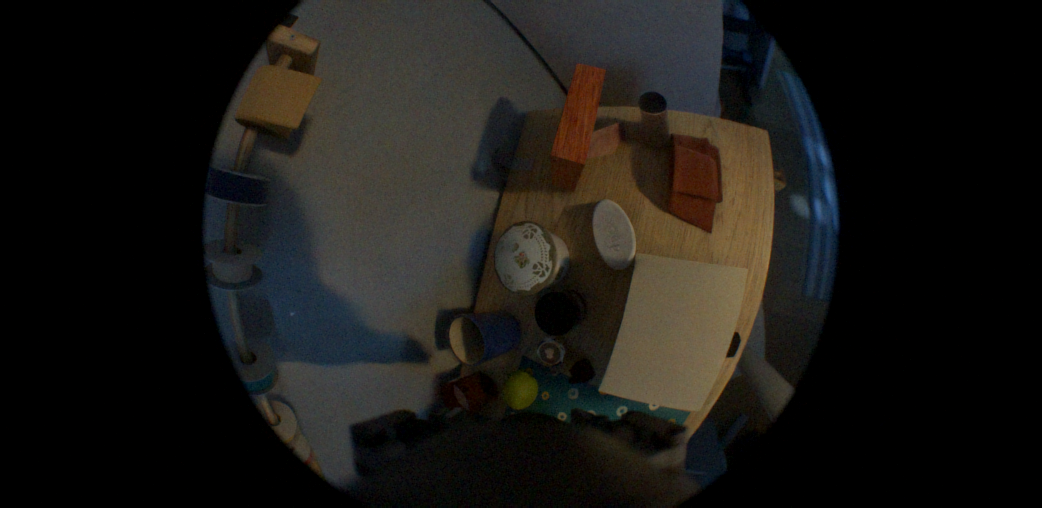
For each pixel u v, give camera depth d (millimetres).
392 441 52
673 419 188
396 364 306
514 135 438
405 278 310
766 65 427
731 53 507
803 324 382
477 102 344
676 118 261
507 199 416
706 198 216
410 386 333
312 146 164
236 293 72
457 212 369
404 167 275
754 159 184
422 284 337
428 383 371
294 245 166
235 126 68
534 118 413
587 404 269
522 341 353
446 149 323
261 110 62
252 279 89
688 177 226
